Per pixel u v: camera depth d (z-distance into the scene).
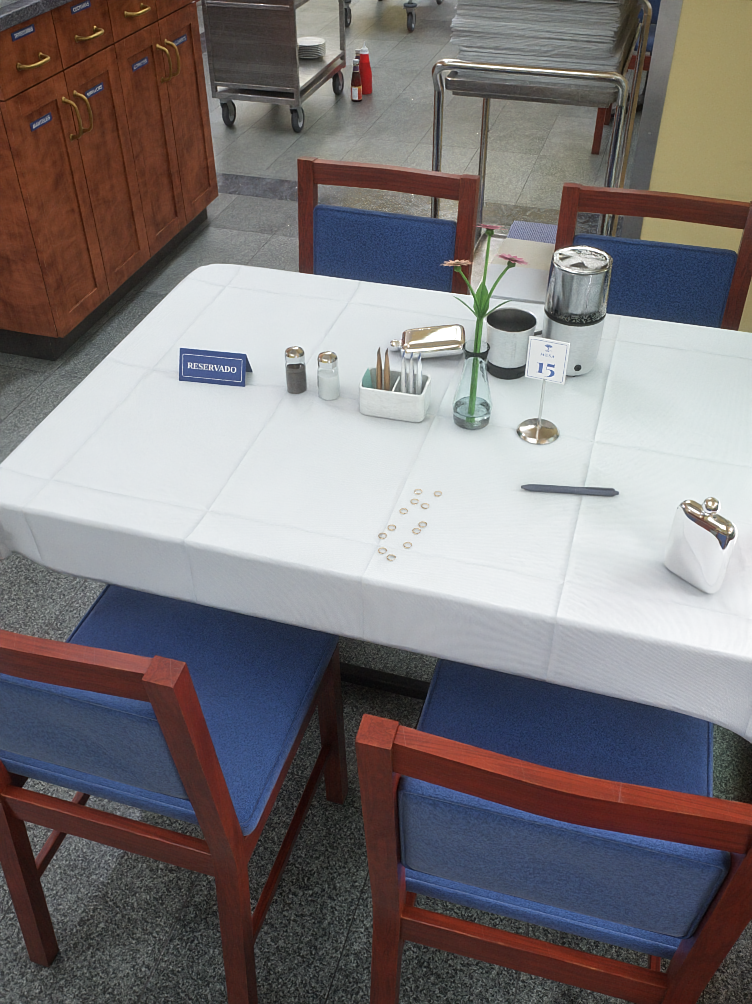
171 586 1.400
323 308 1.852
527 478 1.437
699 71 2.213
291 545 1.324
